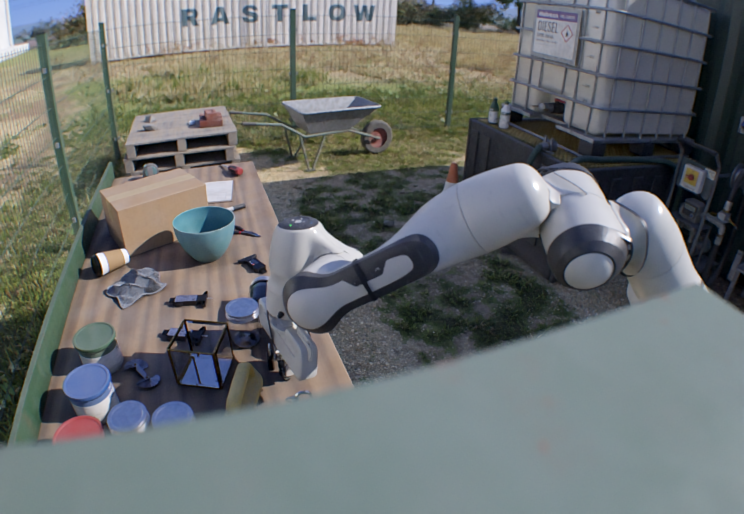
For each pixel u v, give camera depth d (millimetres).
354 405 165
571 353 192
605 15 2347
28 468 123
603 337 202
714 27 2727
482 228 613
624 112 2678
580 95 2710
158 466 134
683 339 200
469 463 143
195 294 1171
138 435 144
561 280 597
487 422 159
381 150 5130
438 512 127
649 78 2624
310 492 132
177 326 1053
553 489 133
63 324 1004
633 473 136
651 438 149
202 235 1214
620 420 158
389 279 642
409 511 127
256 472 137
